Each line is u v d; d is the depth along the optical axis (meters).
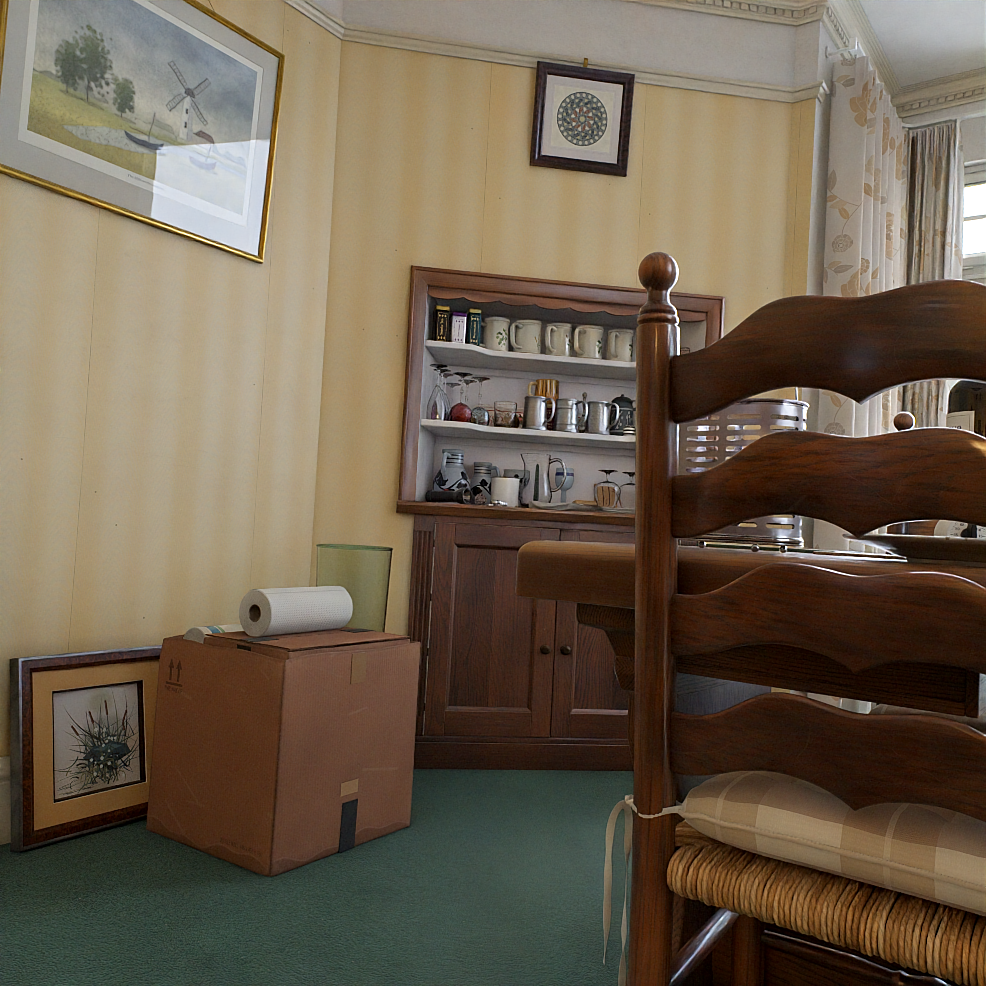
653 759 0.862
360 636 2.225
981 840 0.742
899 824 0.778
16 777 2.011
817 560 0.826
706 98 3.072
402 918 1.752
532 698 2.884
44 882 1.848
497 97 2.950
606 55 3.017
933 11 3.165
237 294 2.556
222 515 2.528
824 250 3.209
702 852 0.870
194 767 2.073
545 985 1.528
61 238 2.143
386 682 2.190
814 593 0.759
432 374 3.090
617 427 3.152
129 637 2.304
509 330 3.280
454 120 2.923
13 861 1.949
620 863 2.104
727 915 1.069
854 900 0.781
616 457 3.333
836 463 0.745
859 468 0.735
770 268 3.093
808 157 3.079
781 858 0.820
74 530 2.180
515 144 2.955
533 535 2.902
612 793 2.662
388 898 1.840
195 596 2.462
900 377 0.716
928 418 3.565
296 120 2.724
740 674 1.044
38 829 2.030
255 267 2.607
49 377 2.125
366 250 2.862
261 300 2.626
